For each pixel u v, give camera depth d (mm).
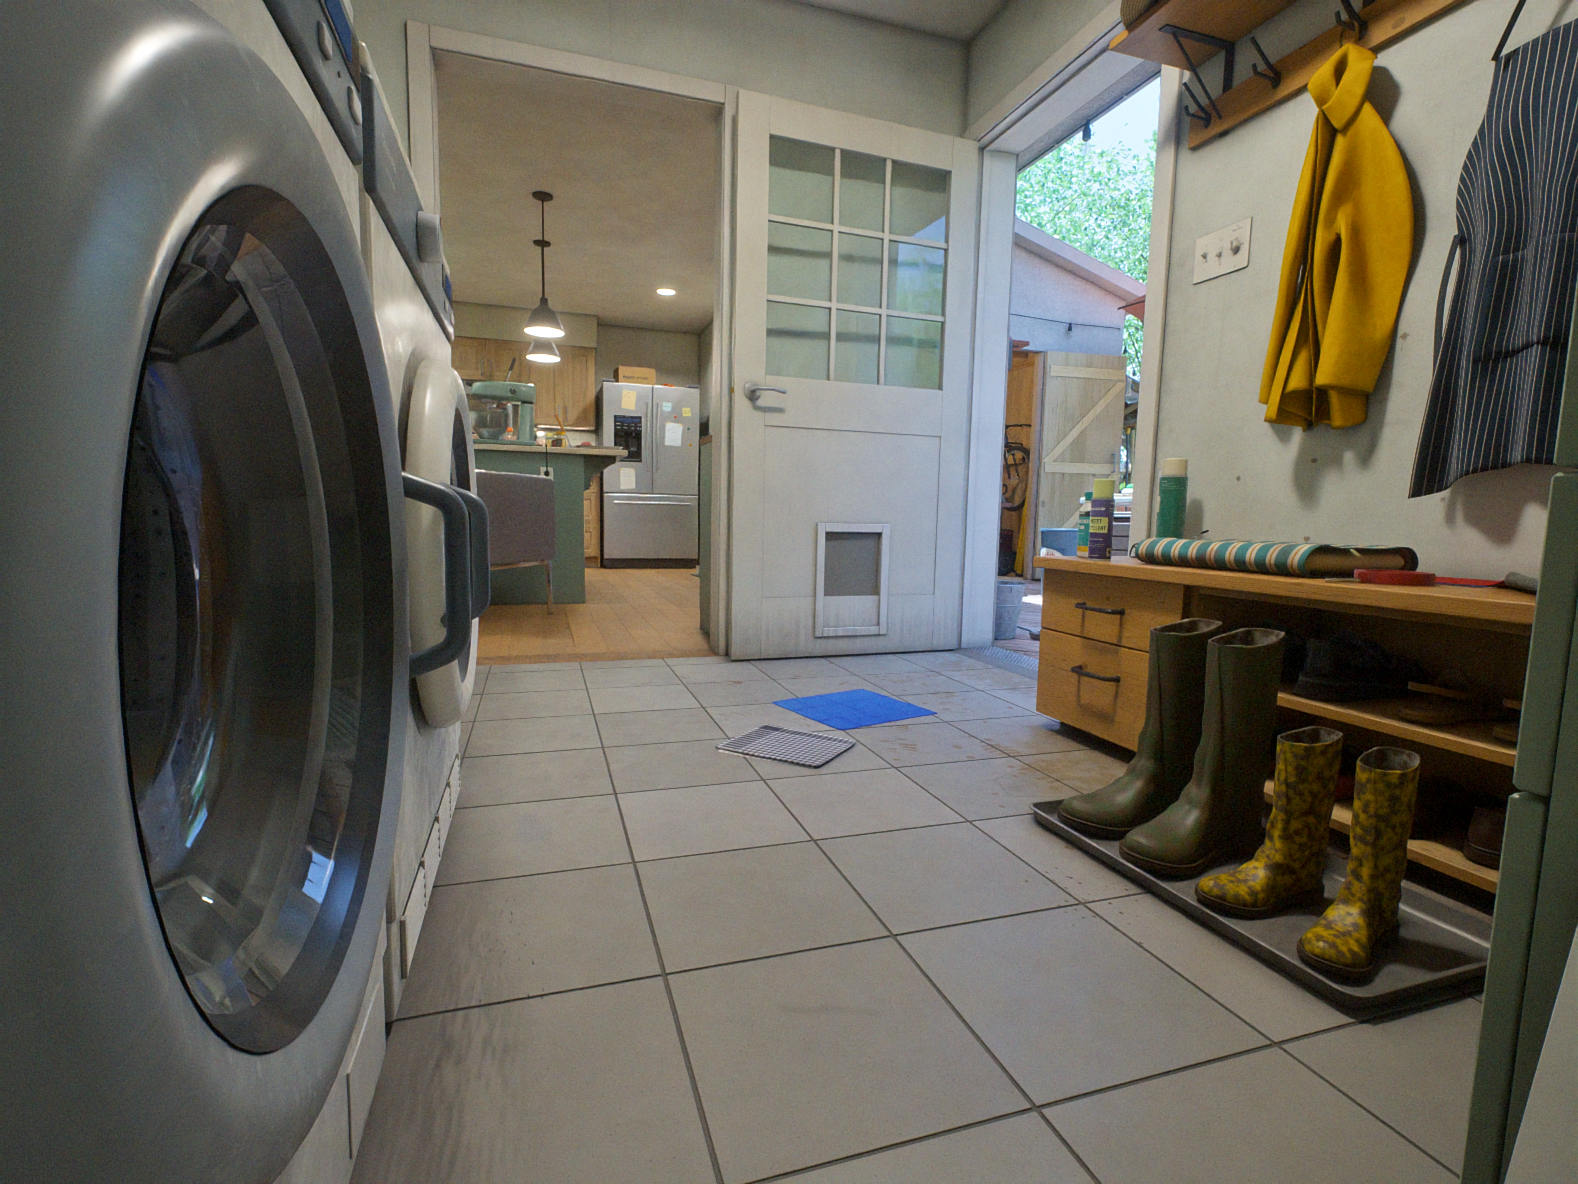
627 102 2719
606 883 1124
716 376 2882
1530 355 1275
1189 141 1973
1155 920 1052
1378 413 1556
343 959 412
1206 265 1944
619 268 5864
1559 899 427
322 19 528
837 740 1833
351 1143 598
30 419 160
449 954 937
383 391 517
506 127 3731
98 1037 179
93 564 174
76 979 171
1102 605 1774
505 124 3702
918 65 2941
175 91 222
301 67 503
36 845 160
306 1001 365
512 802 1427
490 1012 831
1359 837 982
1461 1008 873
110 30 206
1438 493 1454
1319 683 1341
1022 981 907
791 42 2781
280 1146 294
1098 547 1790
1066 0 2446
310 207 364
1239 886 1075
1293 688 1385
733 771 1624
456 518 602
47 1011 166
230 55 266
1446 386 1390
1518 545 1336
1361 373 1528
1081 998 877
